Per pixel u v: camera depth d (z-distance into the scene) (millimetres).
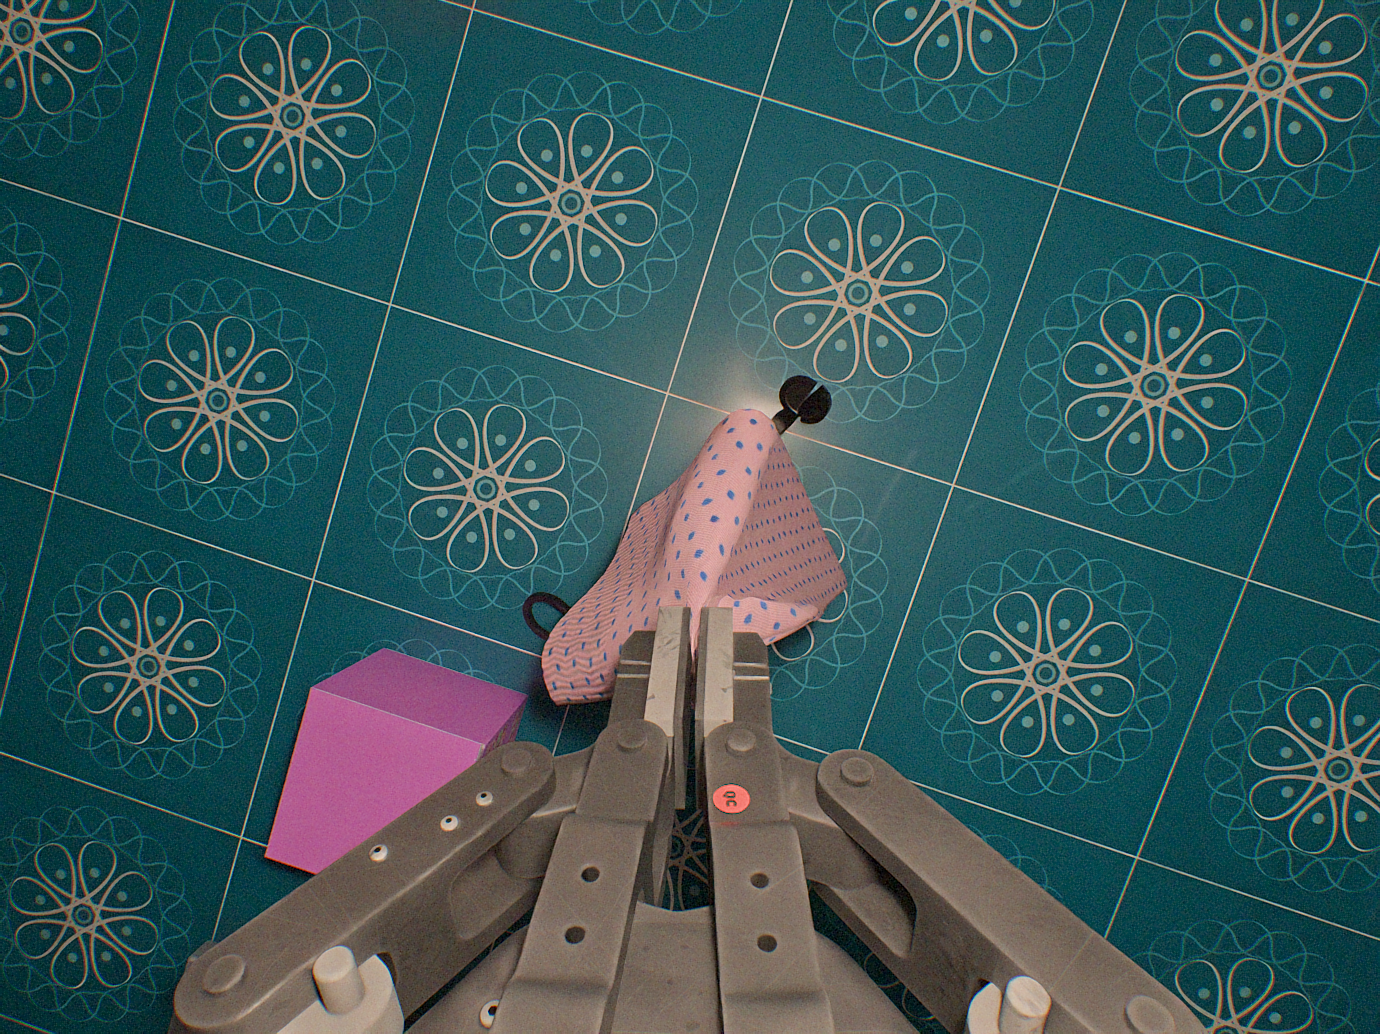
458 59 403
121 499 433
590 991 99
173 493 431
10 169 423
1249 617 398
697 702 153
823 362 403
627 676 166
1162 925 413
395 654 424
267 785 441
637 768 138
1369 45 374
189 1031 105
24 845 453
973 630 408
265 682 436
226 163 415
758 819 128
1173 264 388
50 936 457
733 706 157
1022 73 386
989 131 389
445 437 419
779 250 400
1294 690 400
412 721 352
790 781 141
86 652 442
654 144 400
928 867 120
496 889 142
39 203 423
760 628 197
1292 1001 412
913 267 396
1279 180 382
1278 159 381
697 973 108
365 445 422
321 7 406
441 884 125
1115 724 407
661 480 413
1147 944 414
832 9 389
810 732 418
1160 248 388
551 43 399
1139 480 397
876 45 389
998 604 406
